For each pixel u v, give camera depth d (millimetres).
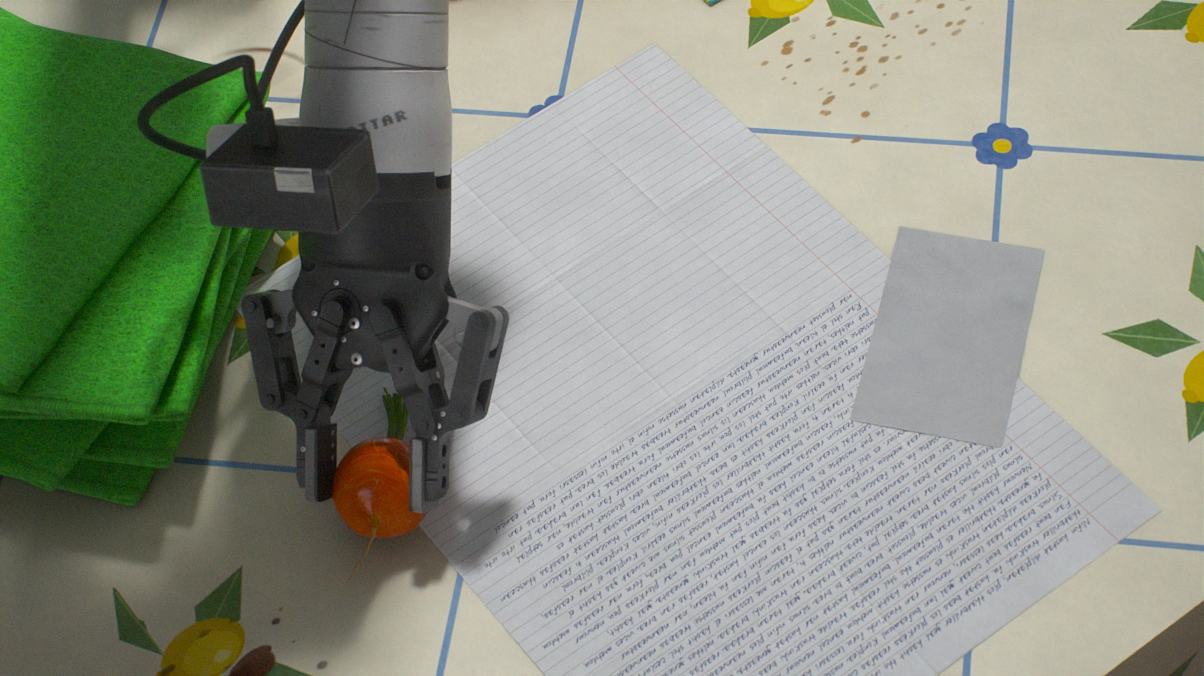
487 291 1340
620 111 1412
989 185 1360
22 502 1278
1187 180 1353
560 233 1361
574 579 1226
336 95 1165
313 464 1223
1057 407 1268
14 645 1227
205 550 1253
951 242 1338
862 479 1250
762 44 1436
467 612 1220
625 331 1317
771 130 1396
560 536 1242
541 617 1215
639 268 1342
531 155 1396
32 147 1319
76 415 1221
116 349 1238
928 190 1361
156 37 1475
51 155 1313
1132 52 1412
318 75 1172
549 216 1369
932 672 1181
